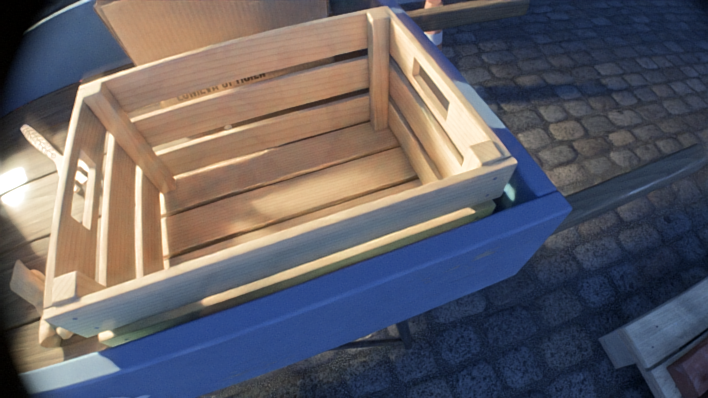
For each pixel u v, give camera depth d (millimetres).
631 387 913
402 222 305
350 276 280
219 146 518
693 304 894
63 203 276
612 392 912
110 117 385
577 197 553
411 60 411
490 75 1681
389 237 333
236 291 304
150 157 456
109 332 281
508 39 1855
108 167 385
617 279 1096
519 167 341
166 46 466
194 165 528
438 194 287
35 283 390
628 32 1961
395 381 947
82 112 347
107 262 319
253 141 536
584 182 1320
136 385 269
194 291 267
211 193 519
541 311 1045
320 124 560
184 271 241
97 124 375
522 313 1043
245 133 518
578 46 1839
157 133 456
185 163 518
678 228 1198
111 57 706
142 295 243
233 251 250
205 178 534
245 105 478
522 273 1115
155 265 422
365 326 376
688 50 1899
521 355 975
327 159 554
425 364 966
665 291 1068
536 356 976
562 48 1827
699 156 606
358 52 734
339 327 340
